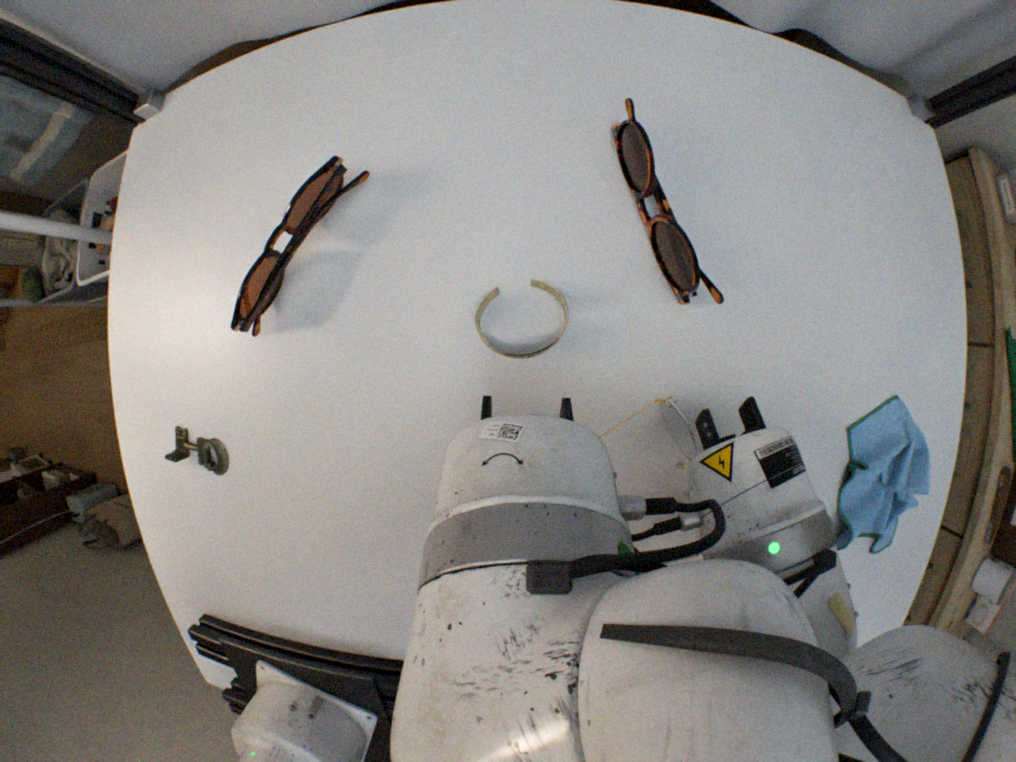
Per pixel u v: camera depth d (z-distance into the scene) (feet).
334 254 0.918
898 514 0.864
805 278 0.893
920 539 0.964
